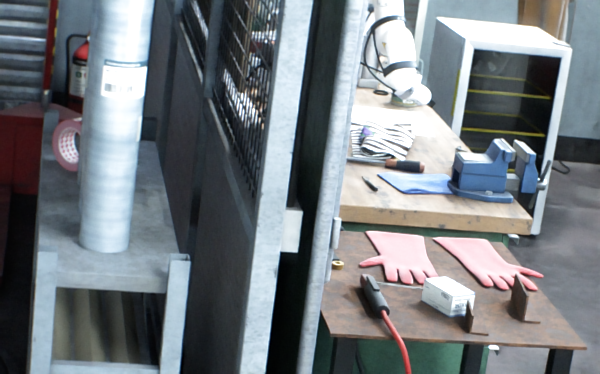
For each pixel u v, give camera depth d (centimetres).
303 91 285.4
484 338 311.3
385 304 312.6
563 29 779.8
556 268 638.5
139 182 340.2
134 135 288.0
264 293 289.4
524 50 643.6
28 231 583.5
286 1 270.8
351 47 277.6
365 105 477.0
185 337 410.6
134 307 376.9
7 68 726.7
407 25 725.3
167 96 500.9
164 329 284.2
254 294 289.1
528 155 393.1
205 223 383.8
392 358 393.9
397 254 352.7
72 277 280.9
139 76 283.9
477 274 346.4
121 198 290.6
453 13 774.9
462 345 397.1
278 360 327.4
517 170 402.2
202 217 391.1
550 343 314.2
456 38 646.9
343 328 304.8
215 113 373.1
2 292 519.9
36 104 622.1
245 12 342.3
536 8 780.5
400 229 381.9
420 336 307.0
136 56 281.8
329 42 295.2
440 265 351.4
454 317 320.3
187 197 430.1
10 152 604.6
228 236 339.9
